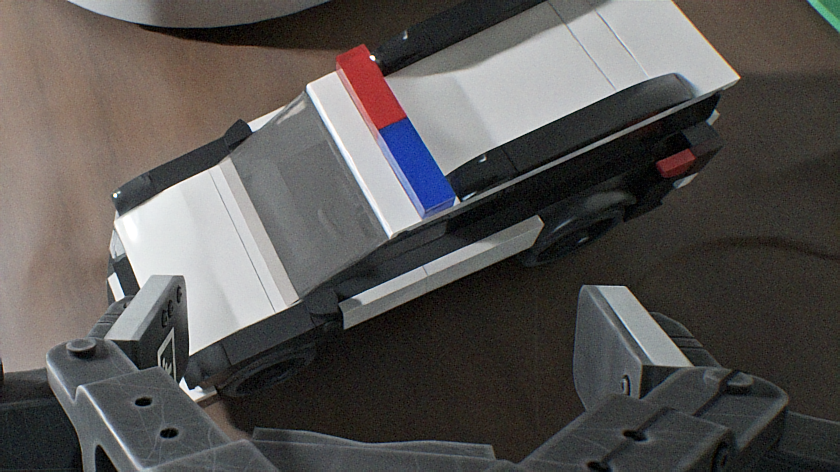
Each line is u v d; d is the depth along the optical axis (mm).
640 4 208
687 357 135
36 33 321
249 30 304
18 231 290
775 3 272
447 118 206
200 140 291
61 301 277
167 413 104
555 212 221
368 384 249
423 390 246
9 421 131
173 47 307
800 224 246
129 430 101
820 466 109
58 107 306
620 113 195
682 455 92
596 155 209
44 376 138
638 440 96
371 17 297
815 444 112
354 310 213
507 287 253
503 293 252
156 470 88
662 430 96
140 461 94
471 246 213
